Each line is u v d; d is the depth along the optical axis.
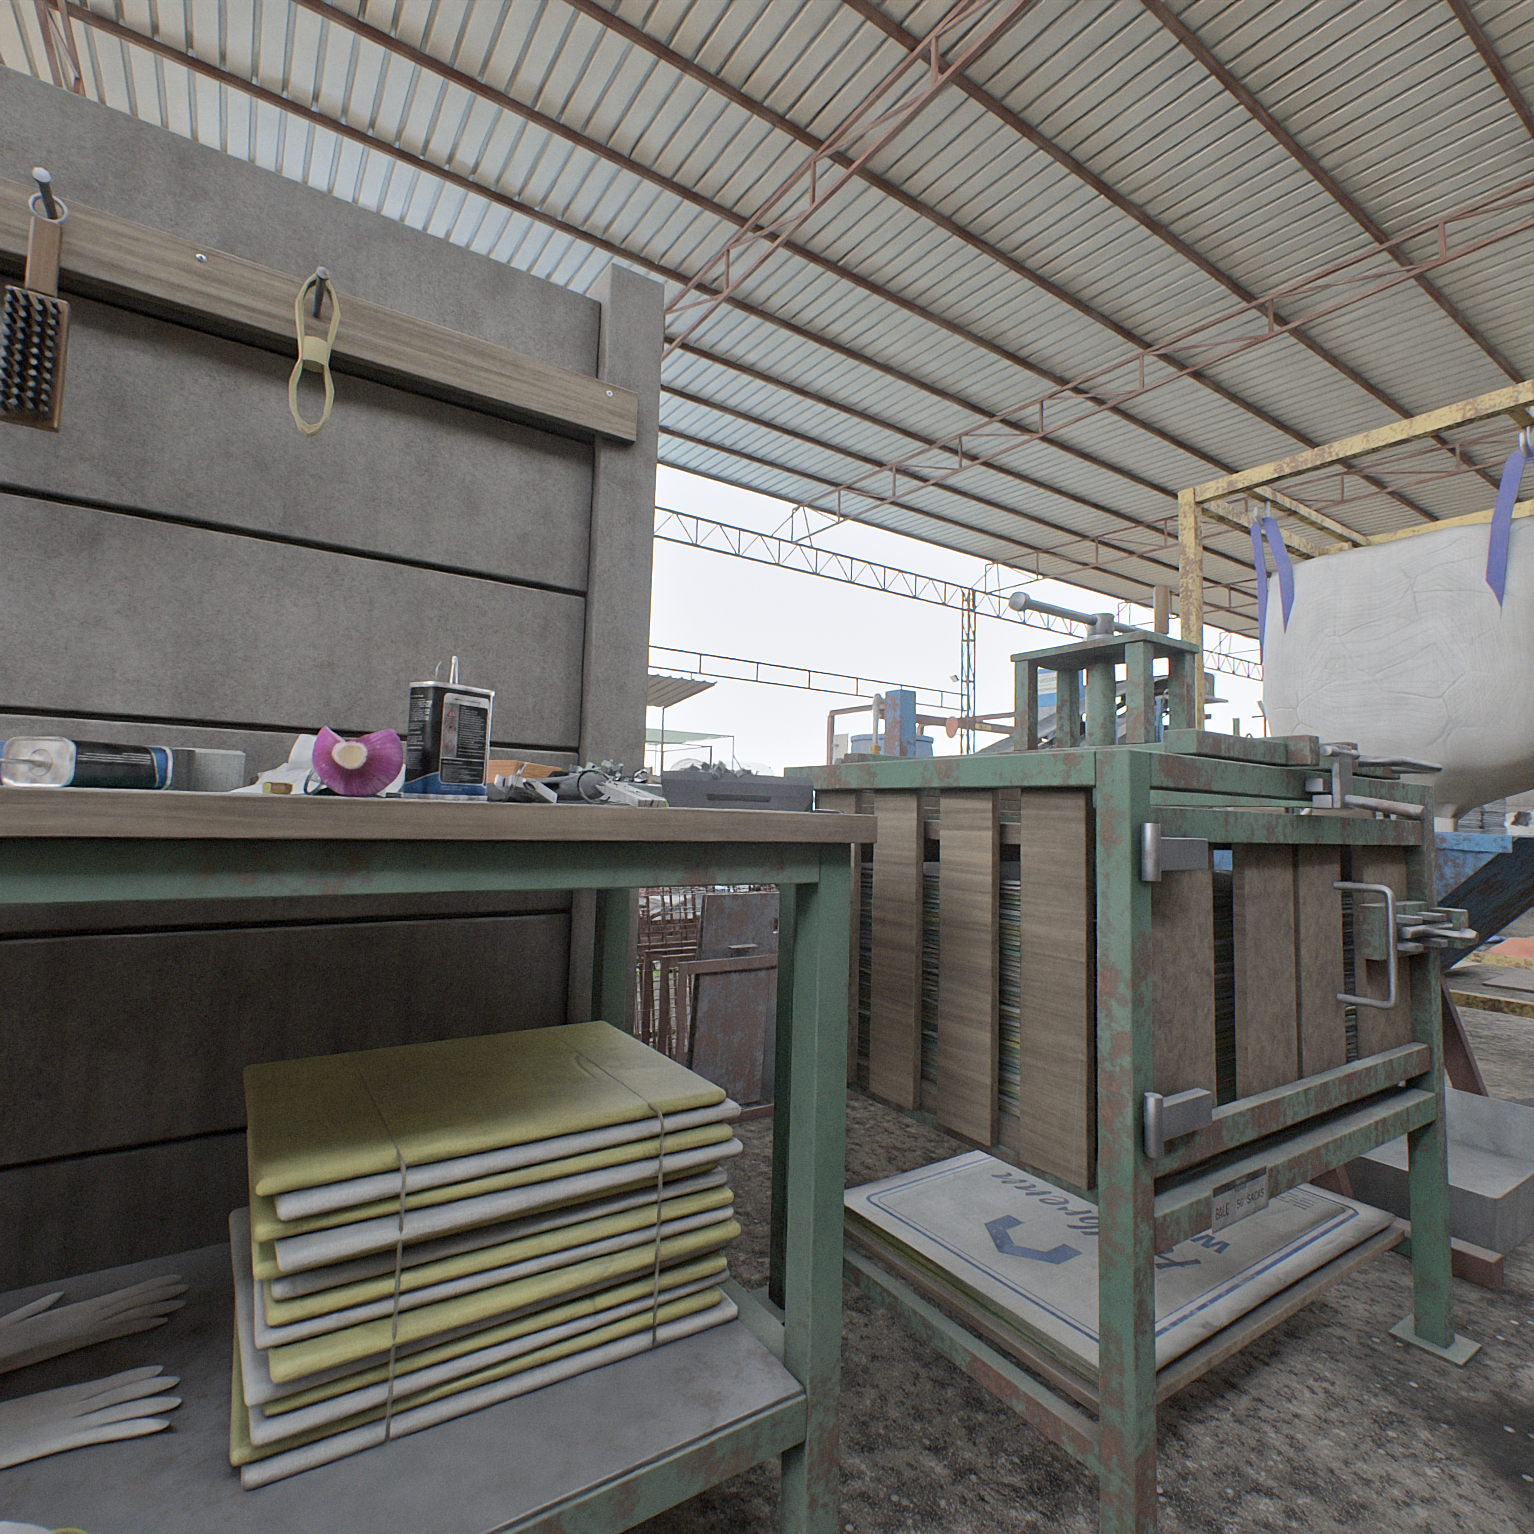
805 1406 0.828
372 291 1.345
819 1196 0.851
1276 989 1.047
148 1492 0.684
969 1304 1.041
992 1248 1.135
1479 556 2.489
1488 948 5.712
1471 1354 1.219
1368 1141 1.117
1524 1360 1.218
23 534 1.087
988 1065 1.004
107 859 0.542
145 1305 0.914
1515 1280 1.437
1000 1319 1.005
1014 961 1.036
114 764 0.772
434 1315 0.761
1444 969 2.103
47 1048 1.072
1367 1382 1.157
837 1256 0.860
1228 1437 1.045
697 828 0.770
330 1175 0.738
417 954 1.329
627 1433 0.764
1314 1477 0.985
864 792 1.422
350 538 1.305
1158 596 1.469
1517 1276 1.450
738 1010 2.089
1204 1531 0.904
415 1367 0.758
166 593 1.171
